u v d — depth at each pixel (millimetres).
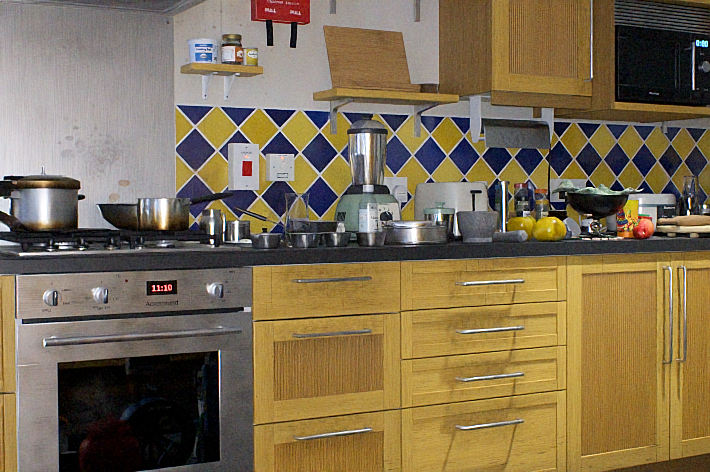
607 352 3324
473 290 3068
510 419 3144
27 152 3020
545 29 3527
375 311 2903
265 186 3388
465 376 3061
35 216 2804
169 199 2769
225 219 3102
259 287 2732
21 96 3008
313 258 2793
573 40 3586
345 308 2857
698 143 4330
